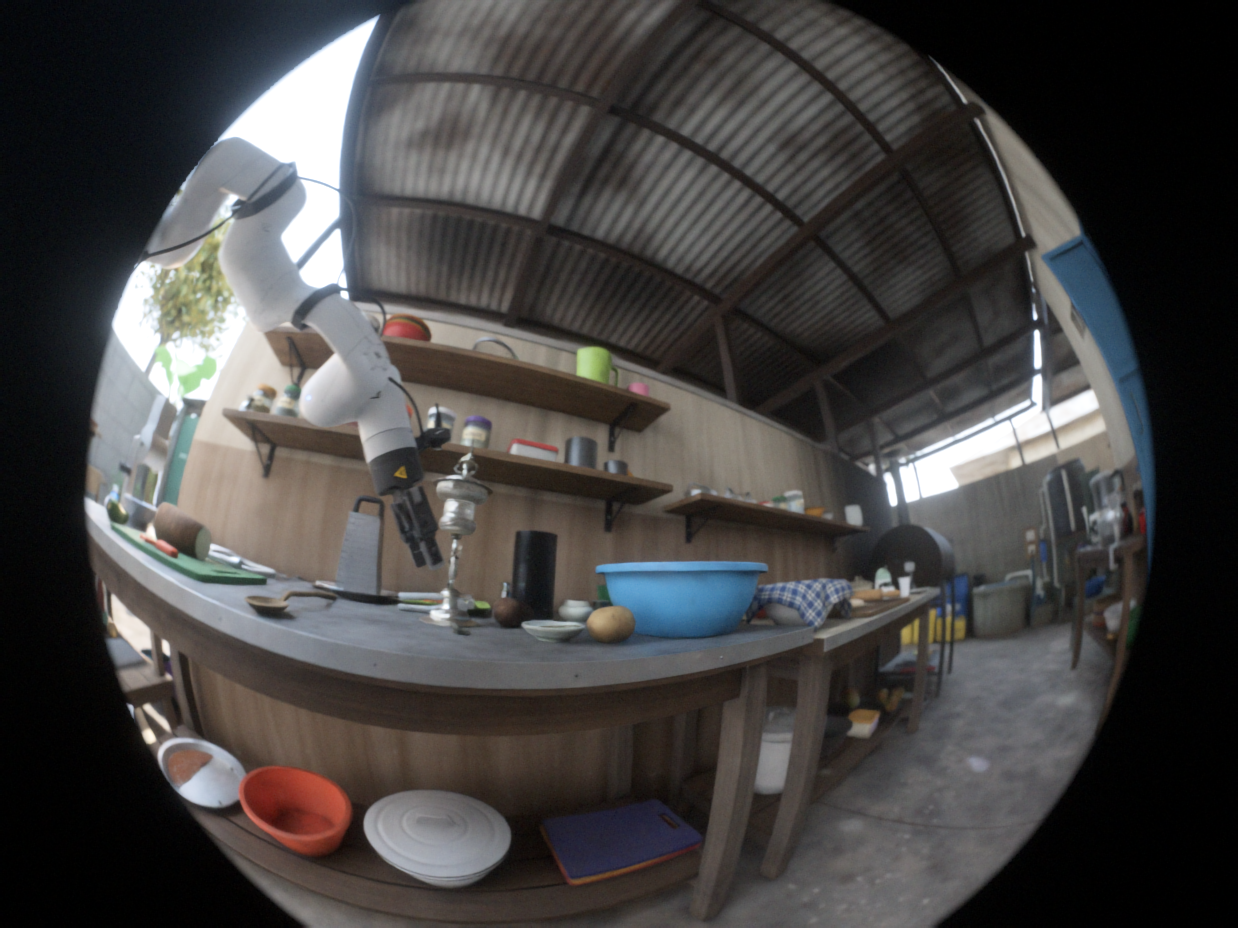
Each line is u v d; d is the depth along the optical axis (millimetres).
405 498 341
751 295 1820
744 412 1601
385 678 232
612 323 2141
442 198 1090
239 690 373
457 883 250
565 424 1126
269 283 151
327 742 500
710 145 899
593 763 859
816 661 601
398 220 1128
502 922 192
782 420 3152
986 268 796
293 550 620
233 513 515
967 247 829
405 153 743
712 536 1305
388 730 620
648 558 1147
